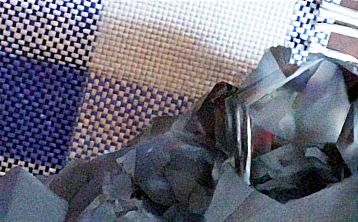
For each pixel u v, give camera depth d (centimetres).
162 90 12.0
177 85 11.9
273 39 11.8
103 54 11.8
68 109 12.0
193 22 11.7
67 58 11.8
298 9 11.7
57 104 12.0
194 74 11.9
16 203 7.9
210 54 11.9
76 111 12.0
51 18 11.7
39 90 11.9
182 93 12.0
